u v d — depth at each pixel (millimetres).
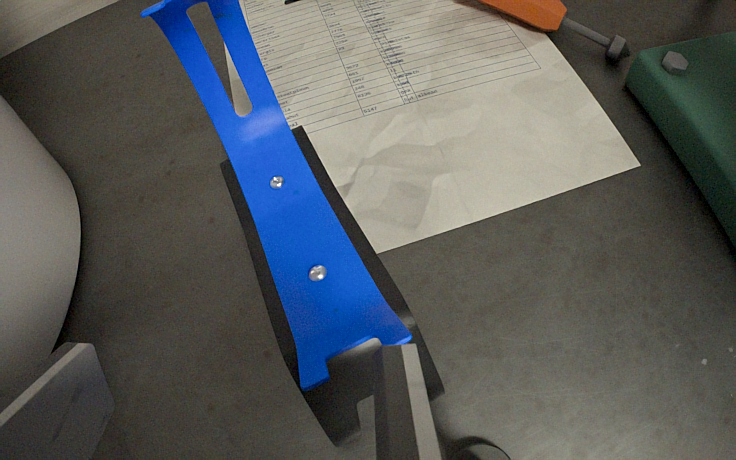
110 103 297
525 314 203
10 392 72
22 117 308
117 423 197
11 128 196
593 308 200
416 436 65
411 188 238
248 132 234
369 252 186
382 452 63
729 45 228
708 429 166
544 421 180
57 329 217
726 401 170
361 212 235
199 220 244
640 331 191
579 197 226
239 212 222
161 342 214
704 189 212
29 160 206
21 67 341
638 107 248
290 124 266
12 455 63
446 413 187
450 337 202
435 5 304
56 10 355
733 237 198
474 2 302
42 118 303
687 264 202
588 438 174
